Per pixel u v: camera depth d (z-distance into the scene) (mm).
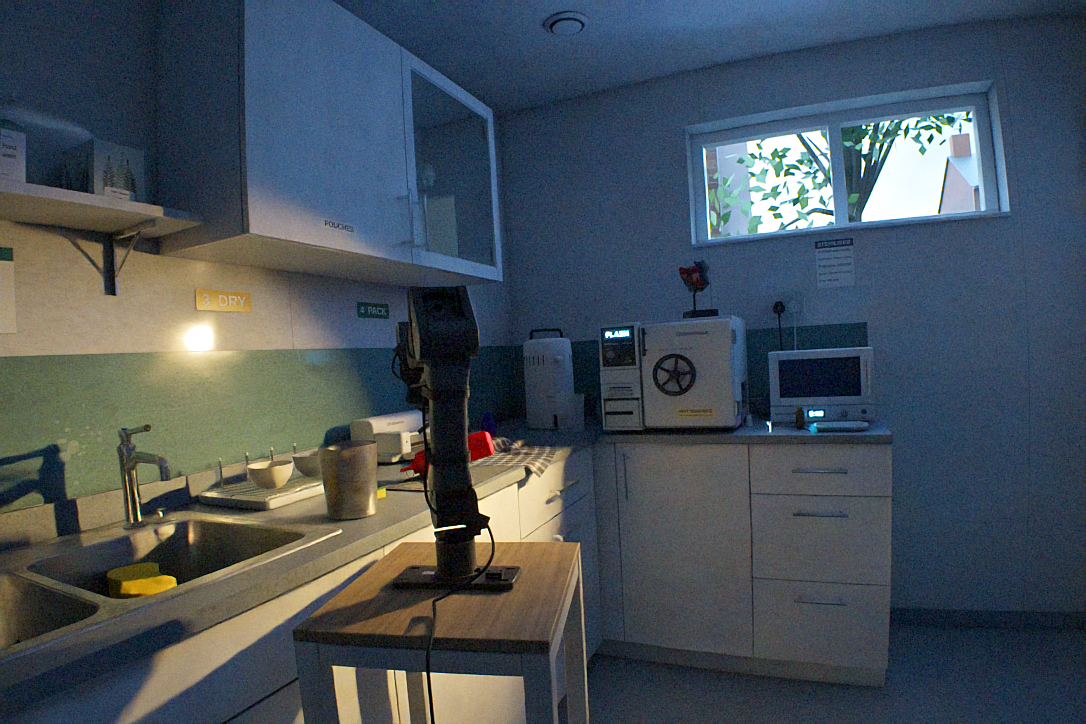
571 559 982
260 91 1254
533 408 2482
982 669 1932
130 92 1287
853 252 2378
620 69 2567
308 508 1302
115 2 1236
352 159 1527
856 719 1767
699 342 2056
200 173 1285
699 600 2116
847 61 2329
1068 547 2094
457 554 886
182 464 1401
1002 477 2193
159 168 1349
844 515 1860
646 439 2141
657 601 2182
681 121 2635
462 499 907
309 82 1389
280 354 1694
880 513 1852
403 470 1563
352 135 1529
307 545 1022
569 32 2194
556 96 2819
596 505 2259
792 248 2479
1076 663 1837
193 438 1432
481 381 2738
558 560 981
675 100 2639
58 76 1131
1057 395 2093
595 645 2189
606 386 2204
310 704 764
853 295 2392
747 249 2556
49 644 632
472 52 2347
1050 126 2031
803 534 1956
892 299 2331
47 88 1112
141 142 1318
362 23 1567
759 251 2536
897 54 2246
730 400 2025
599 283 2844
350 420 1947
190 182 1301
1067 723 1526
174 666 729
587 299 2874
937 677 1932
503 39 2260
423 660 733
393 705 1129
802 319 2481
